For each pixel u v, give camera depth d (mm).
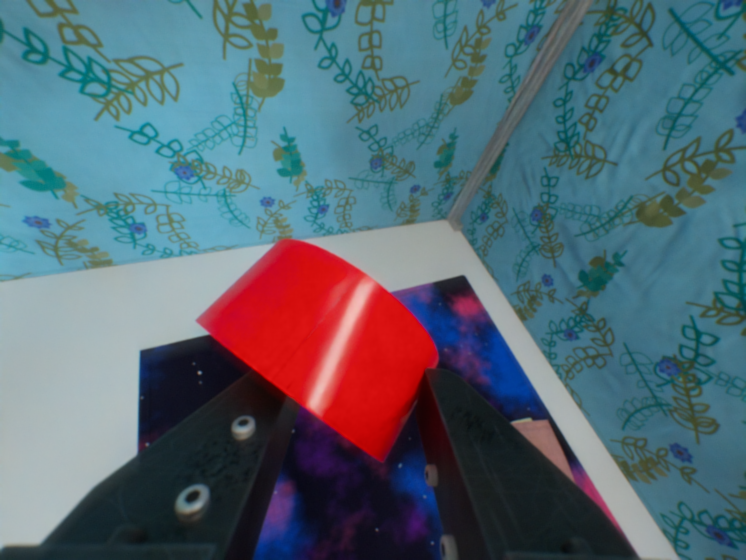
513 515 66
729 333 286
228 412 87
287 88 311
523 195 468
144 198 354
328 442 354
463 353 461
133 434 320
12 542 260
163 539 55
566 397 458
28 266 374
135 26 234
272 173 389
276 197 425
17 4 205
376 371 102
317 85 319
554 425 427
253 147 351
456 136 452
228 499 63
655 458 369
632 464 396
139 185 339
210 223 421
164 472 67
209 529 57
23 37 218
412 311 484
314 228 509
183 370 364
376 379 102
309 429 357
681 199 299
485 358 465
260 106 316
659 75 295
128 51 244
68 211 335
